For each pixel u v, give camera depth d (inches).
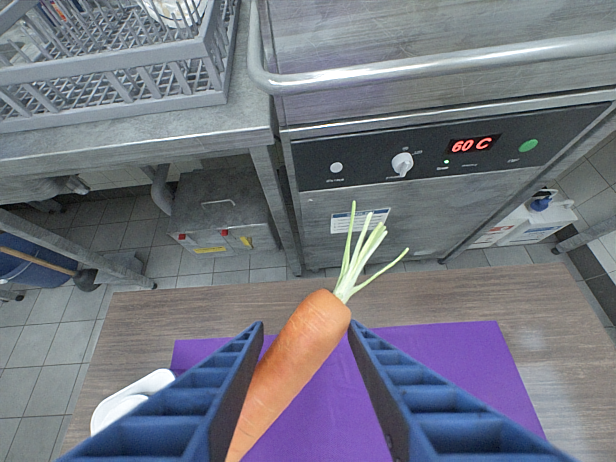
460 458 2.20
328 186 22.53
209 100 17.07
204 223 41.11
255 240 44.96
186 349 17.05
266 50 12.80
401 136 17.91
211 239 43.62
